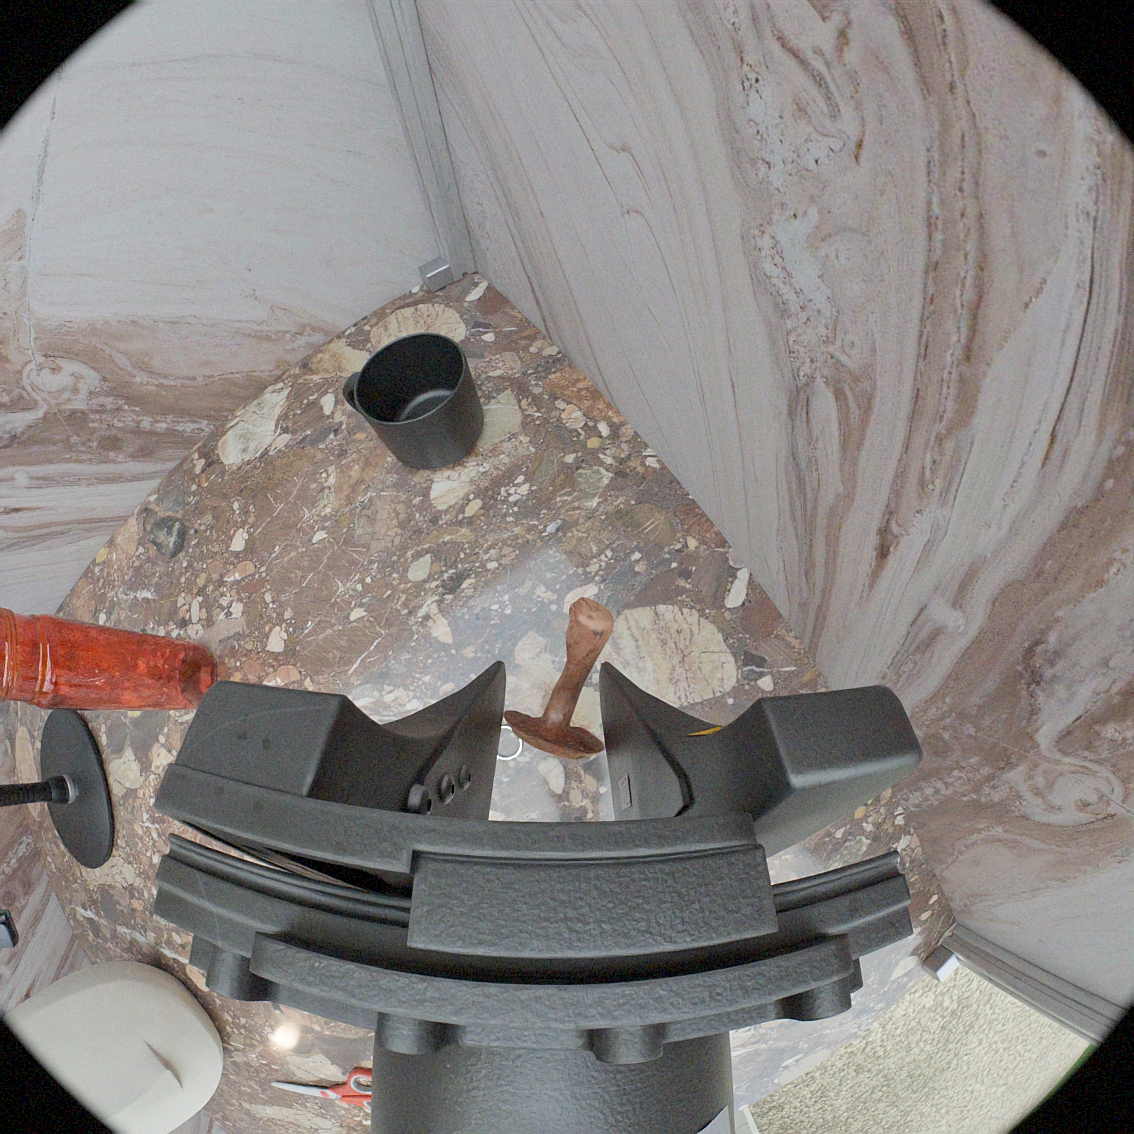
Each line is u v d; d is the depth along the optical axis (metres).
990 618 0.137
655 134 0.132
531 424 0.376
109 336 0.218
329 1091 0.209
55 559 0.313
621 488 0.359
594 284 0.269
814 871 0.278
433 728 0.079
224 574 0.355
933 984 0.712
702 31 0.071
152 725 0.320
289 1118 0.189
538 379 0.387
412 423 0.286
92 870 0.270
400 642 0.335
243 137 0.168
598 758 0.311
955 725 0.186
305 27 0.110
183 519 0.372
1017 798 0.145
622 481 0.360
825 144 0.082
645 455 0.366
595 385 0.381
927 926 0.248
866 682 0.262
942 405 0.115
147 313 0.234
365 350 0.407
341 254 0.333
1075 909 0.092
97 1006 0.116
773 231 0.130
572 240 0.249
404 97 0.201
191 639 0.340
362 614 0.341
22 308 0.124
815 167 0.093
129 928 0.254
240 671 0.332
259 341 0.354
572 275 0.283
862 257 0.106
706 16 0.064
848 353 0.142
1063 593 0.094
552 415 0.377
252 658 0.335
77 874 0.265
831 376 0.158
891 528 0.176
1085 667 0.090
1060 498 0.084
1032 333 0.067
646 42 0.089
